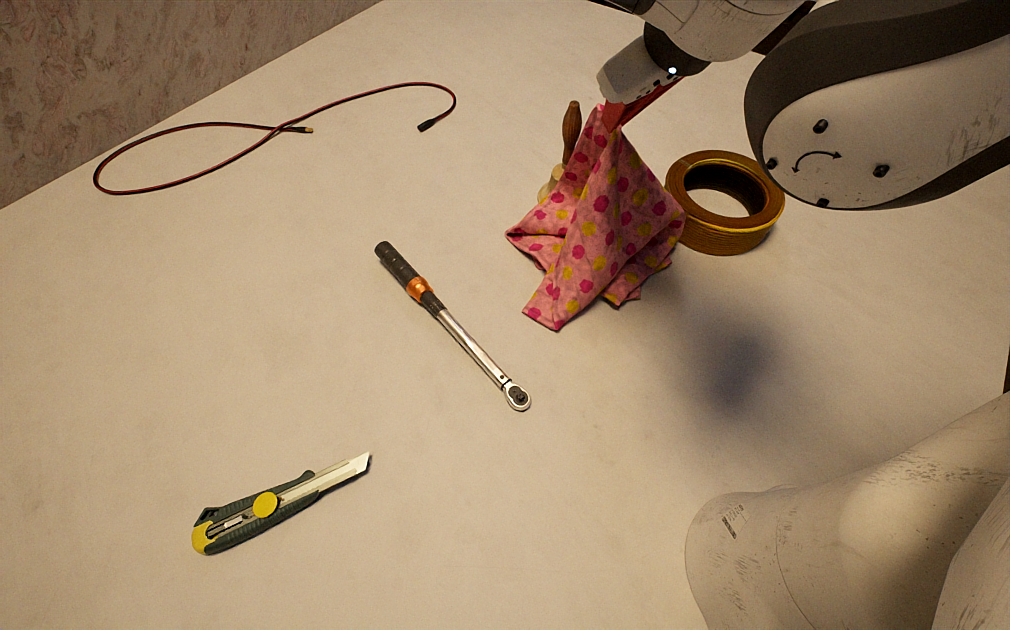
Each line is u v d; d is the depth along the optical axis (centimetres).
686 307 57.2
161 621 40.0
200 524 42.7
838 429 48.6
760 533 32.7
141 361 54.0
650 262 58.6
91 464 47.5
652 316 56.5
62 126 69.2
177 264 62.0
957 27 14.0
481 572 41.7
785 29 233.2
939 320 55.7
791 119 18.9
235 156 73.3
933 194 18.7
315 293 59.1
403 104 81.4
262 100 82.6
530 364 53.2
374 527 43.9
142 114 76.8
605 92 35.3
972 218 64.8
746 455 47.2
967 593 13.2
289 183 70.5
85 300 58.9
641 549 42.6
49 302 58.8
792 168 20.3
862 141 17.5
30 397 51.6
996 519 14.3
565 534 43.4
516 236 63.1
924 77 15.2
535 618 39.8
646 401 50.5
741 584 34.3
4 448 48.5
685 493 45.2
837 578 24.3
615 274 55.2
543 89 83.5
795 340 54.5
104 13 66.7
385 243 59.6
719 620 37.3
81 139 71.8
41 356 54.5
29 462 47.7
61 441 48.8
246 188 70.0
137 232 65.3
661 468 46.6
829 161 18.8
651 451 47.5
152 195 69.4
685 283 59.2
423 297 55.8
